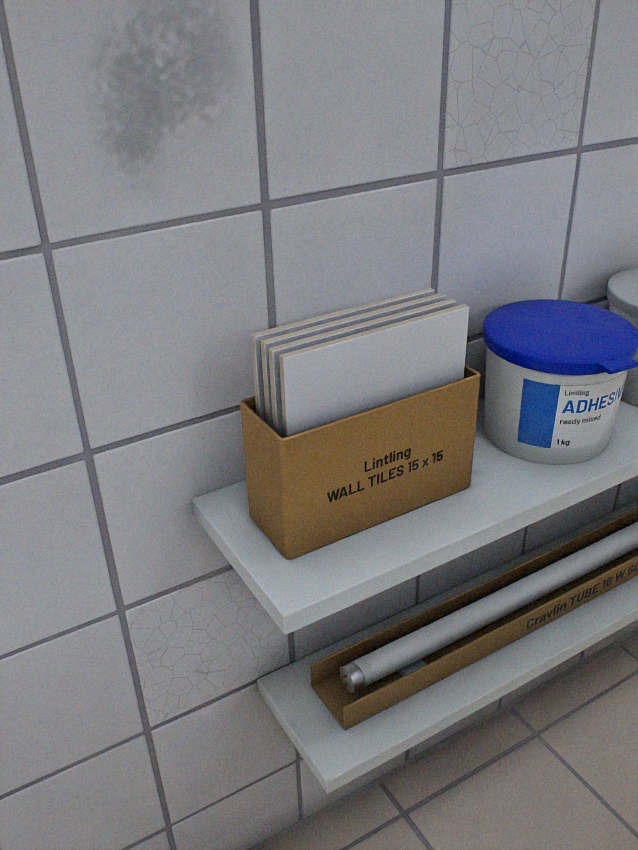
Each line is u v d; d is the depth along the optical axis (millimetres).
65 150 459
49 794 682
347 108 540
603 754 979
